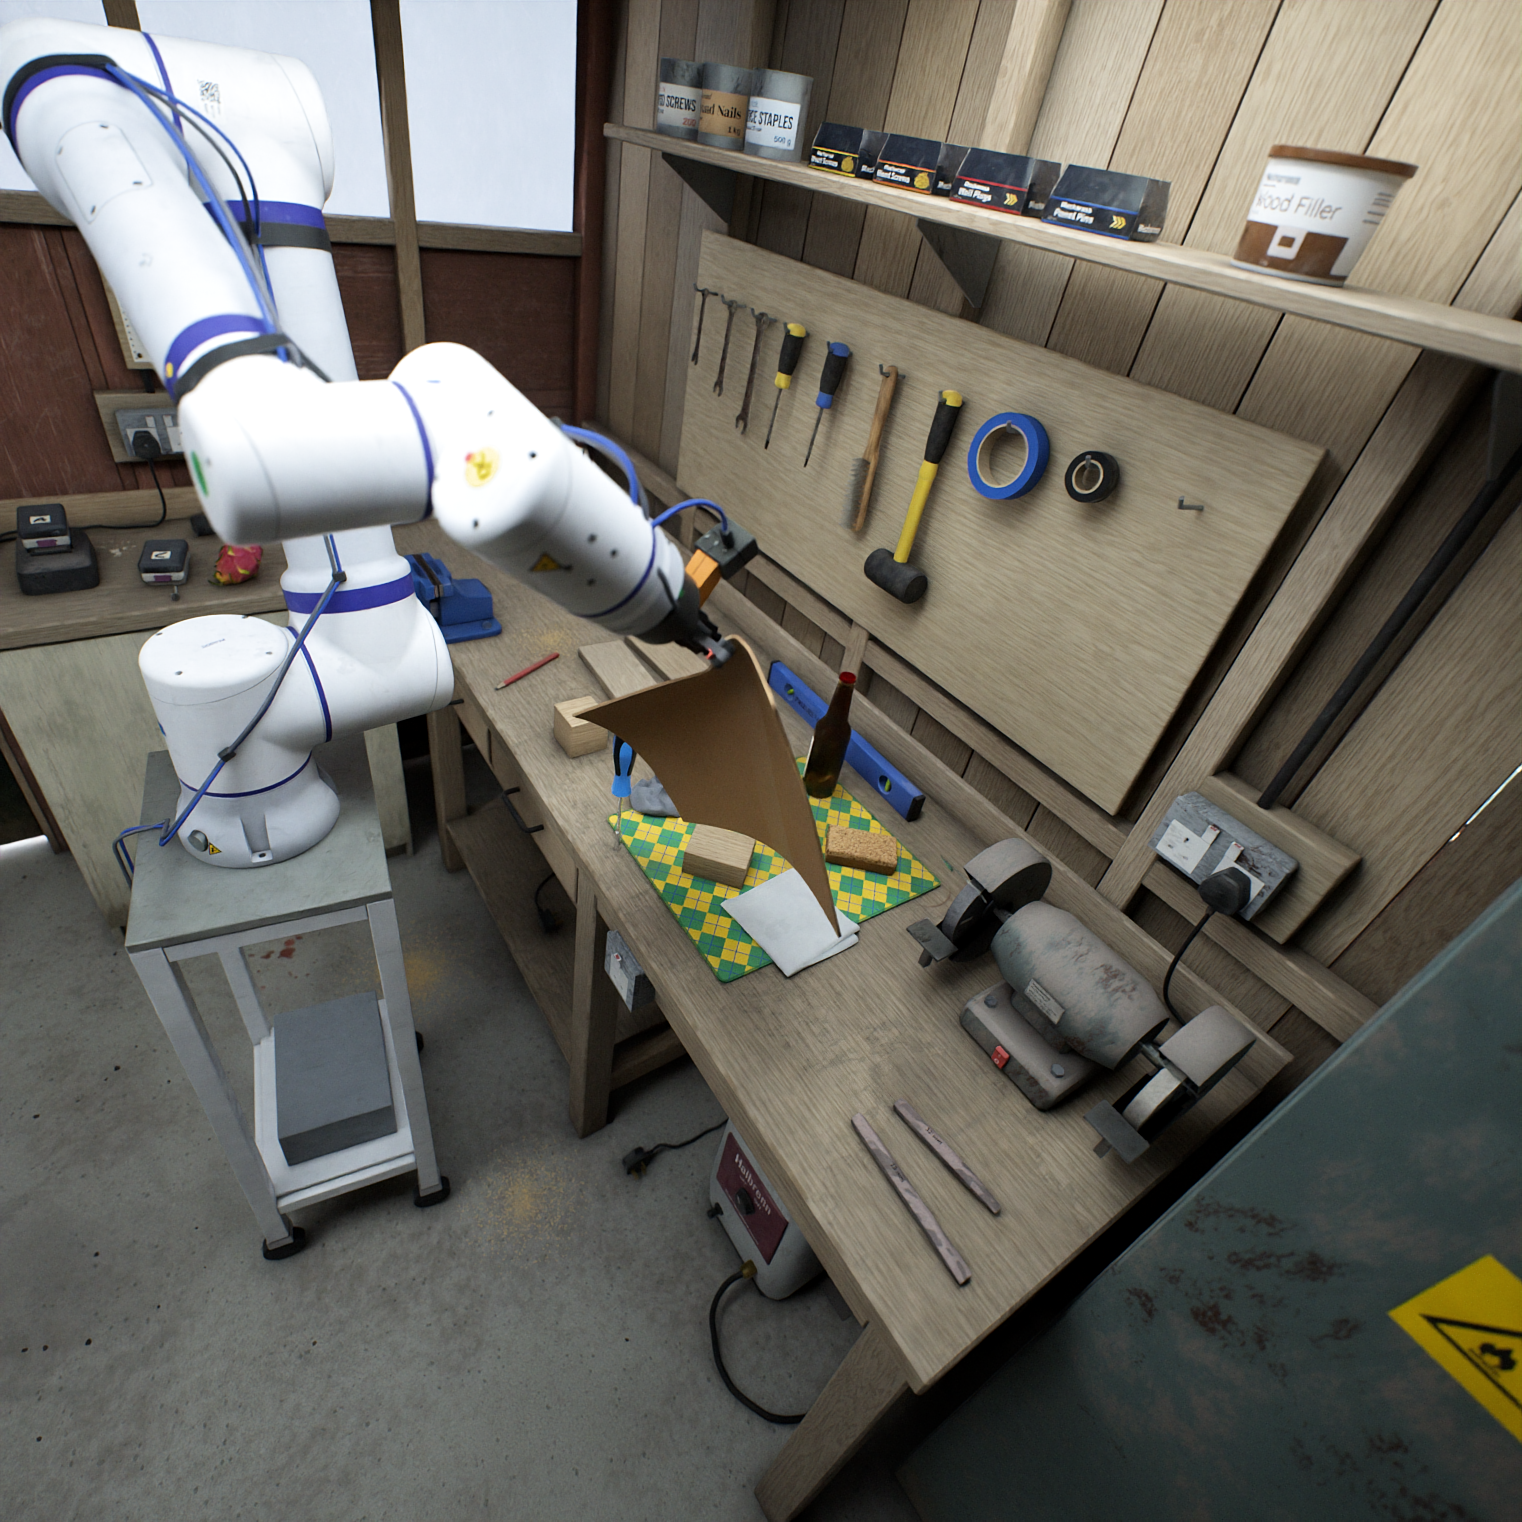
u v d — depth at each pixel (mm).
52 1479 1276
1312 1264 665
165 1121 1709
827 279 1372
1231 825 1017
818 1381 1511
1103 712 1138
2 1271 1473
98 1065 1780
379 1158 1500
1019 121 1060
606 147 1934
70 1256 1504
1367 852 961
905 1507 1389
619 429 2215
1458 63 745
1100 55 993
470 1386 1436
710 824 1153
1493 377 775
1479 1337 575
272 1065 1608
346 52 1660
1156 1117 960
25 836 2158
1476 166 751
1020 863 1036
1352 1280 641
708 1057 1020
